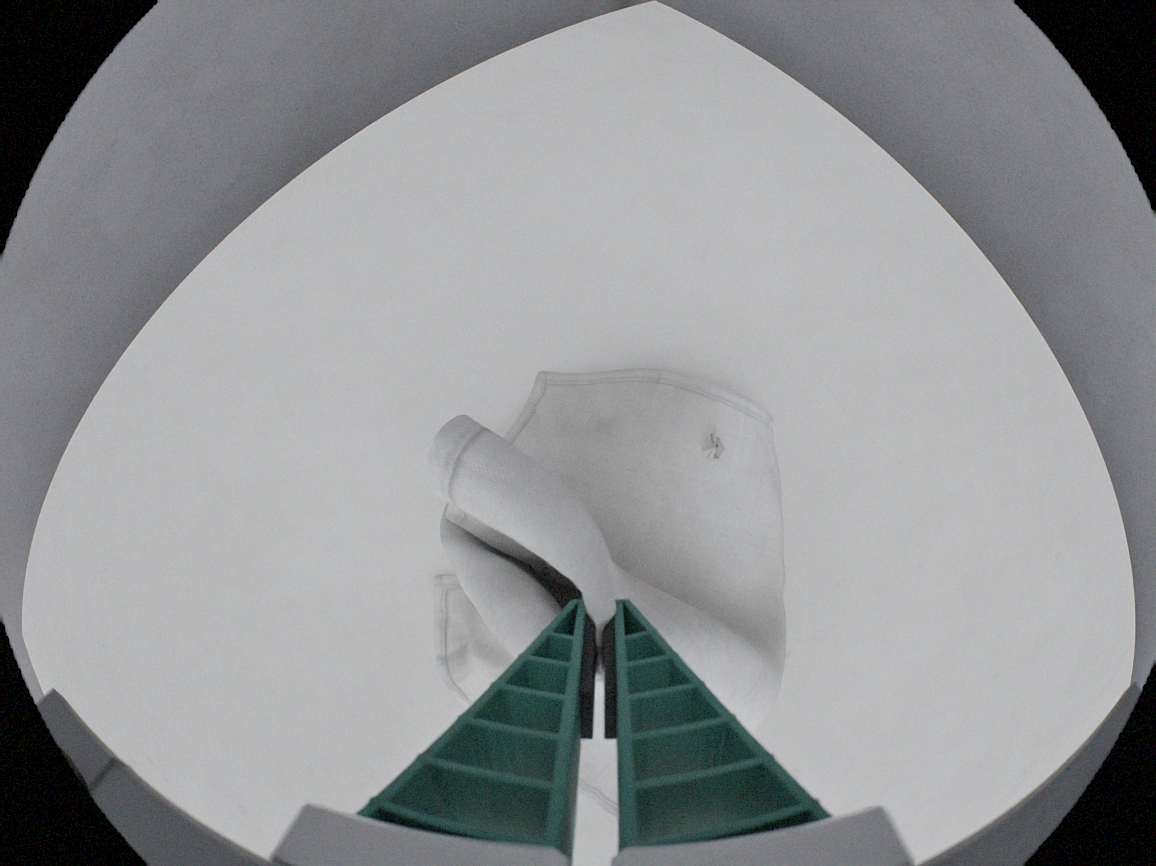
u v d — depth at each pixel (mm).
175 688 233
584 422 234
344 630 243
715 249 285
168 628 243
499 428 265
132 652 238
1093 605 213
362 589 248
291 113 418
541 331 277
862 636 231
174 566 253
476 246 292
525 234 293
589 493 217
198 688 233
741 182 297
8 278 148
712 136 308
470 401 269
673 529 225
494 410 268
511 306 281
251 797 214
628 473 219
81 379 410
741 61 332
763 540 233
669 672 74
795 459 255
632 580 127
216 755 221
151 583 251
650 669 73
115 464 273
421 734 229
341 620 244
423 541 253
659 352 271
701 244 286
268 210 315
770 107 316
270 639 242
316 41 353
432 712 232
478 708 60
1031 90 186
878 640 230
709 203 294
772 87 323
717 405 229
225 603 247
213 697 232
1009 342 266
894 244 284
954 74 268
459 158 312
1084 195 209
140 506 264
